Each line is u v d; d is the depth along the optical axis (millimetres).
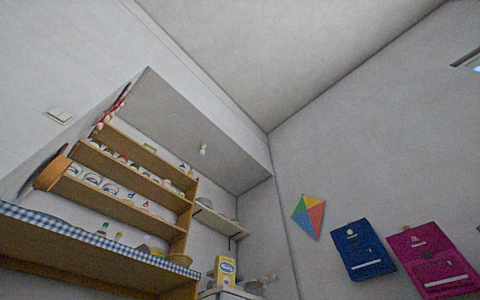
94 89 1105
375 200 1556
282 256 1793
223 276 1248
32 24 1027
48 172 926
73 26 1247
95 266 1048
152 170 1890
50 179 932
